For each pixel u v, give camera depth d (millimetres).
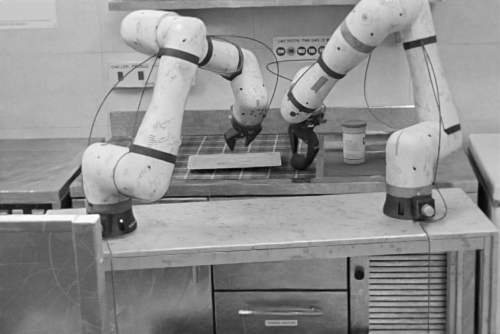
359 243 2851
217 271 3508
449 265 3300
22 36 4053
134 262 2825
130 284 3547
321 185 3391
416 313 3494
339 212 3070
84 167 2921
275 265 3486
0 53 4079
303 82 3146
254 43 3989
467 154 4044
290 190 3404
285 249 2843
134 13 2942
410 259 3439
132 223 2974
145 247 2839
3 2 4017
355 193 3390
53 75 4087
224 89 4049
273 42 3979
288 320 3538
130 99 4090
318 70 3100
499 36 3908
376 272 3464
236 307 3540
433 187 3362
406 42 3080
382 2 2905
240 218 3050
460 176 3401
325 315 3522
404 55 3956
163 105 2796
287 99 3202
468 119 4005
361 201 3164
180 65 2799
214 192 3426
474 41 3920
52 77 4090
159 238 2906
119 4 3724
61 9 4011
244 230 2945
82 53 4053
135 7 3722
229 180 3455
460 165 3527
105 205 2919
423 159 2947
